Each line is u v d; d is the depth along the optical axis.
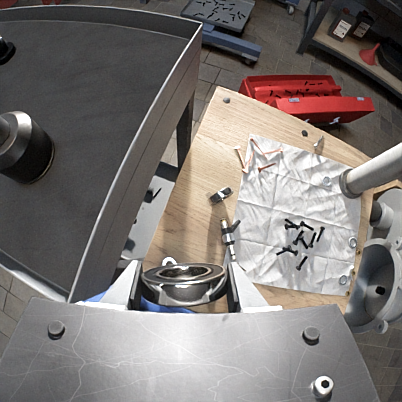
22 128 0.212
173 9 1.314
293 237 0.458
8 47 0.297
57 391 0.050
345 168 0.491
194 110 1.173
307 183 0.479
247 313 0.082
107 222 0.256
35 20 0.326
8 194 0.268
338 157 0.495
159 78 0.304
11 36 0.318
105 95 0.297
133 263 0.137
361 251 0.461
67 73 0.302
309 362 0.063
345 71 1.295
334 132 1.199
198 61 0.355
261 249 0.451
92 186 0.275
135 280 0.126
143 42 0.316
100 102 0.295
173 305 0.113
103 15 0.303
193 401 0.053
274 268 0.446
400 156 0.299
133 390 0.055
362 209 0.477
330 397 0.050
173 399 0.054
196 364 0.064
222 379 0.060
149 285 0.119
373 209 0.637
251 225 0.459
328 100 0.826
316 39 1.117
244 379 0.060
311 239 0.459
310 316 0.079
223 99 0.502
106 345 0.067
